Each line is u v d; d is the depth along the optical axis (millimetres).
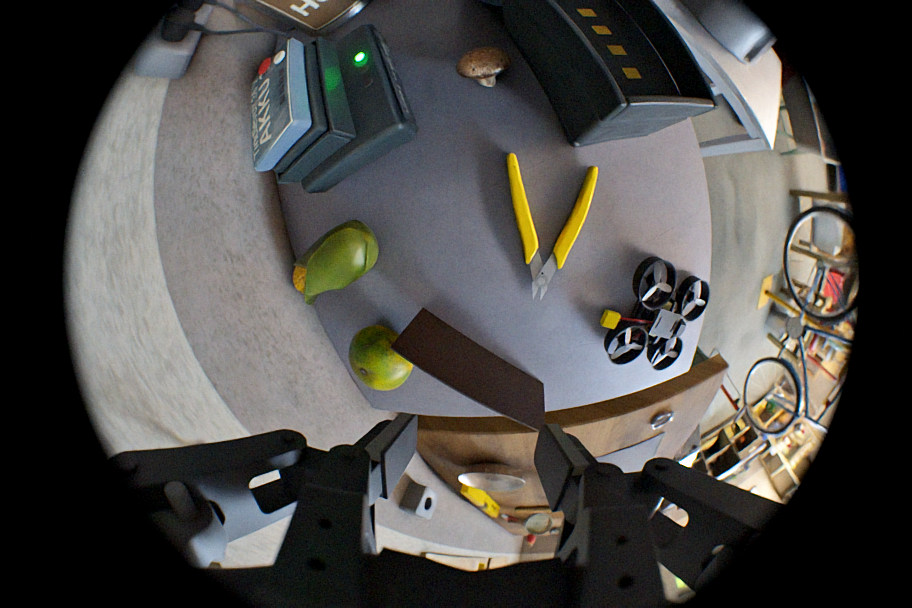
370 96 133
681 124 104
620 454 291
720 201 623
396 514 261
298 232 251
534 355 229
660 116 67
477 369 205
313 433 214
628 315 188
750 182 437
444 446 375
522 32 90
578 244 181
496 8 98
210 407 94
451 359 199
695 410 217
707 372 204
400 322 254
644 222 156
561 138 153
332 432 245
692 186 125
